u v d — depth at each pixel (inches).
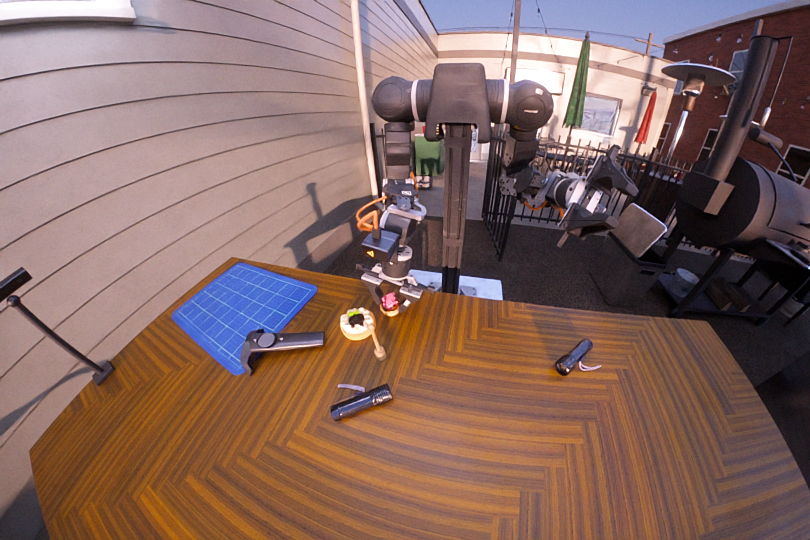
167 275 24.70
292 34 36.50
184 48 18.20
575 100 88.80
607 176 8.78
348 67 60.97
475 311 19.37
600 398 11.95
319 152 58.73
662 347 14.23
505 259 74.23
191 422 9.91
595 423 10.69
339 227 76.09
